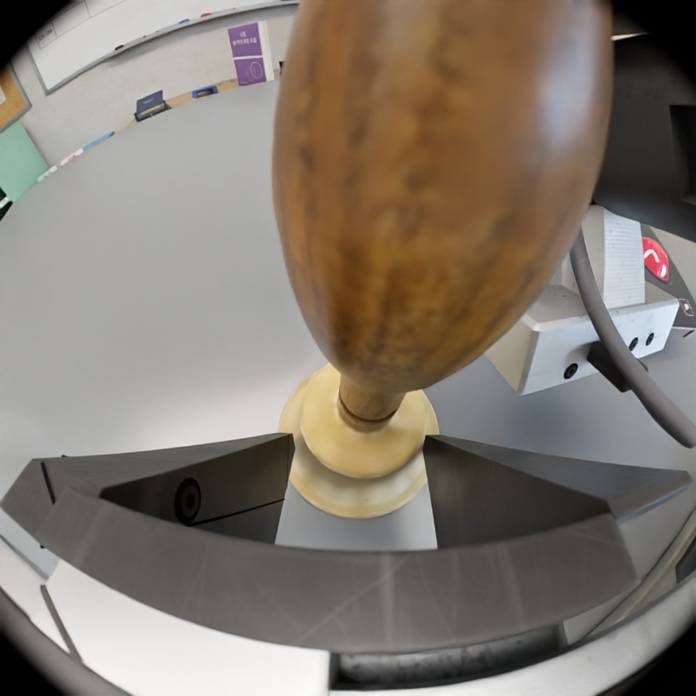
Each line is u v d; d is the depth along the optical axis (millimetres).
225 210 223
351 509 118
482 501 52
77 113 584
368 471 84
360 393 52
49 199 306
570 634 80
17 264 229
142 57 543
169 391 152
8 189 458
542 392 148
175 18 459
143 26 428
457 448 72
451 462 76
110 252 211
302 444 110
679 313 125
